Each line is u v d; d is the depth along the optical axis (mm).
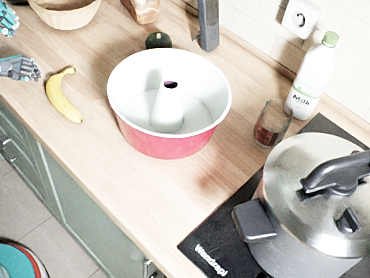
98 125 864
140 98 928
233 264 693
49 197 1379
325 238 541
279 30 986
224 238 723
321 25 892
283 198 573
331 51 811
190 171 816
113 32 1077
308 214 557
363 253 543
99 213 1006
